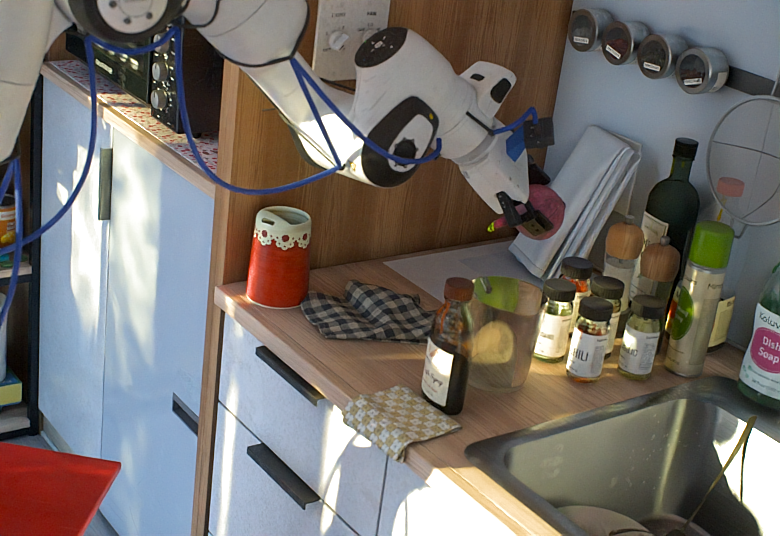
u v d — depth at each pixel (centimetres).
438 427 149.2
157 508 256.4
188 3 125.7
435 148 156.6
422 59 147.2
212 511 192.4
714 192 167.7
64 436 294.0
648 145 189.2
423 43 148.0
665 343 178.8
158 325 244.1
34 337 298.4
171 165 227.1
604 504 162.1
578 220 191.4
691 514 168.2
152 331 246.7
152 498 257.7
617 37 189.2
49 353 294.6
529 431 151.3
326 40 173.3
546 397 160.1
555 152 205.6
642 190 191.4
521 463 149.8
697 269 164.4
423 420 150.4
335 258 189.9
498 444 147.7
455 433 149.3
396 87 146.6
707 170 168.4
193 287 229.8
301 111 153.1
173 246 234.1
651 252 169.7
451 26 185.7
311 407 164.5
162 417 248.4
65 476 153.3
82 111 259.8
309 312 173.6
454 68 189.1
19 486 150.3
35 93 275.3
